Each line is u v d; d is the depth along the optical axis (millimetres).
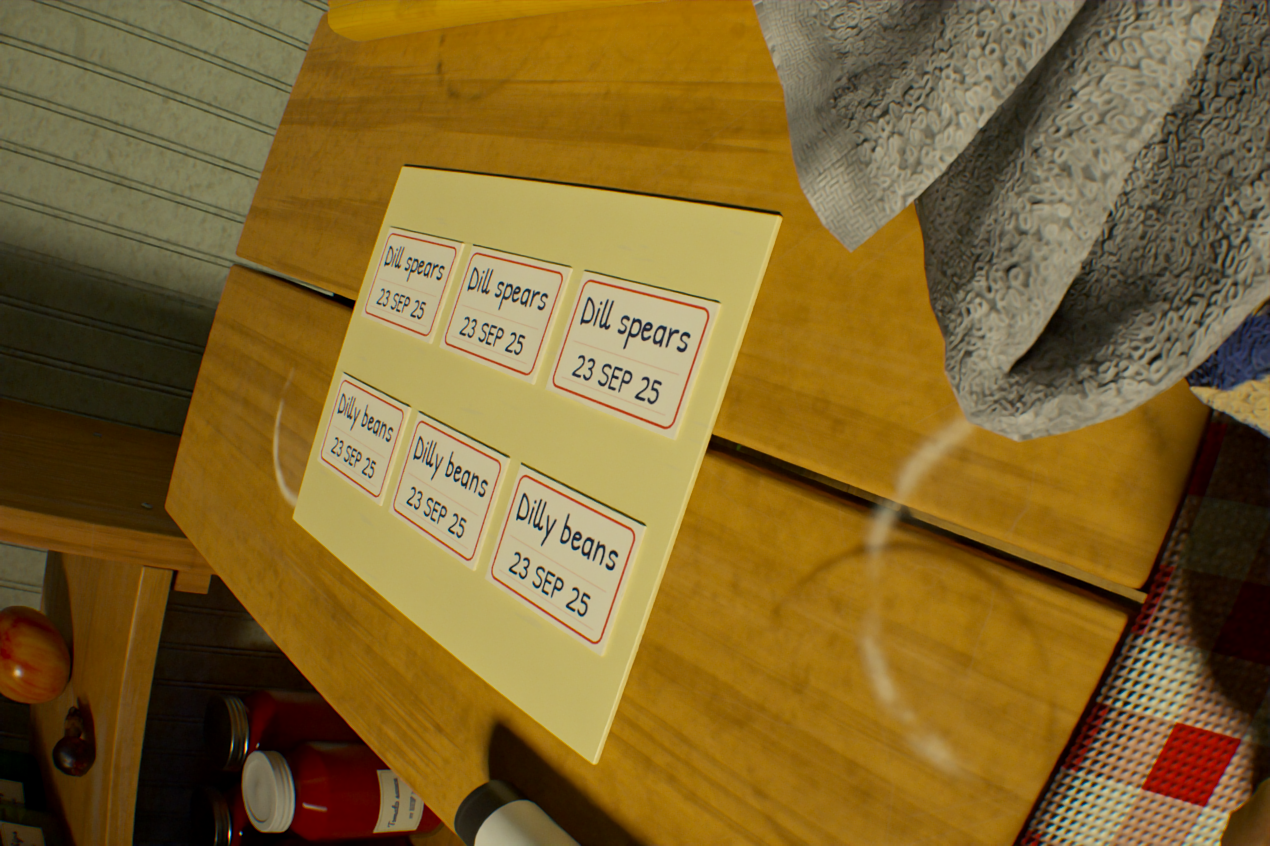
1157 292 90
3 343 686
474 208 259
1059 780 129
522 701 208
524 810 189
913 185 113
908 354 164
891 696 153
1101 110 90
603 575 198
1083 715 130
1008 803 135
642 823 181
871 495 861
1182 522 125
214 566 337
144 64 711
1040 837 128
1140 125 91
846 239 120
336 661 266
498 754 213
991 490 148
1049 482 142
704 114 209
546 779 201
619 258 215
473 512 231
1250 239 79
